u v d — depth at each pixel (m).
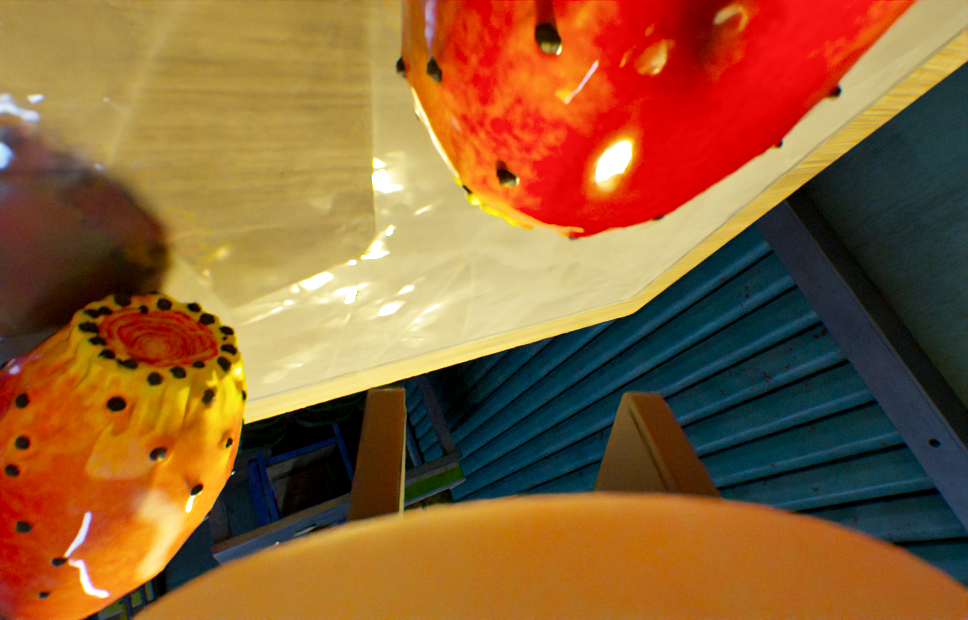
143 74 0.069
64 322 0.109
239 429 0.116
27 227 0.084
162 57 0.068
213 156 0.086
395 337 0.200
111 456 0.090
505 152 0.051
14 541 0.091
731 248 0.973
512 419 1.825
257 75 0.076
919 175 0.753
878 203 0.803
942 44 0.161
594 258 0.211
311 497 3.277
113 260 0.099
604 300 0.280
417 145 0.104
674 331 1.129
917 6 0.134
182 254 0.105
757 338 0.966
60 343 0.092
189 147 0.082
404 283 0.160
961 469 0.722
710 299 1.039
